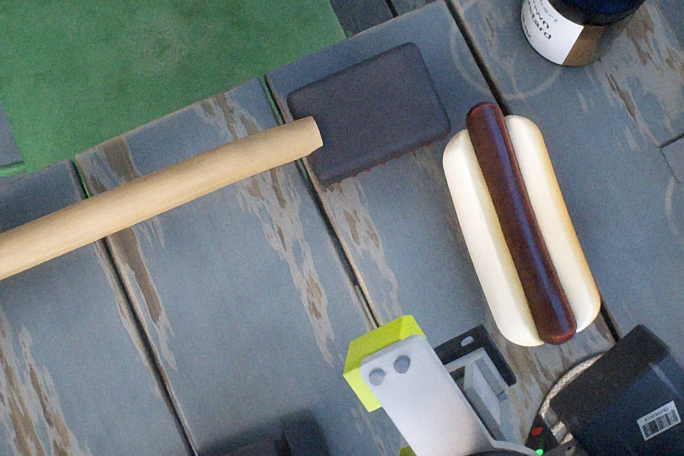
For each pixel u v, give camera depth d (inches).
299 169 27.95
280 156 26.12
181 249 27.35
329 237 27.42
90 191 27.81
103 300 27.00
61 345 26.68
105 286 27.11
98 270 27.22
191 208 27.65
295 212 27.60
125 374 26.47
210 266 27.22
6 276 26.30
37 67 45.45
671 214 27.48
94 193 27.78
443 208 27.60
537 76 28.58
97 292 27.06
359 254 27.28
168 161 28.00
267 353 26.59
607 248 27.26
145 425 26.11
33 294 27.05
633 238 27.32
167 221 27.56
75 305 26.97
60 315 26.90
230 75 45.21
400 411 16.91
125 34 45.78
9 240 26.03
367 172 27.88
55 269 27.23
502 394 17.84
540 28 27.29
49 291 27.07
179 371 26.47
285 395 26.29
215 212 27.62
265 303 26.95
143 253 27.33
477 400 17.09
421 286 27.04
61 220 25.99
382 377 16.68
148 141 28.16
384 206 27.63
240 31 45.76
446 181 27.80
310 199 27.70
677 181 27.67
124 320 26.86
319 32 45.90
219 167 25.83
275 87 28.55
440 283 27.05
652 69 28.61
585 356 26.47
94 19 45.98
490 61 28.71
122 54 45.52
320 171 26.31
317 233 27.44
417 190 27.74
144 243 27.40
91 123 44.68
